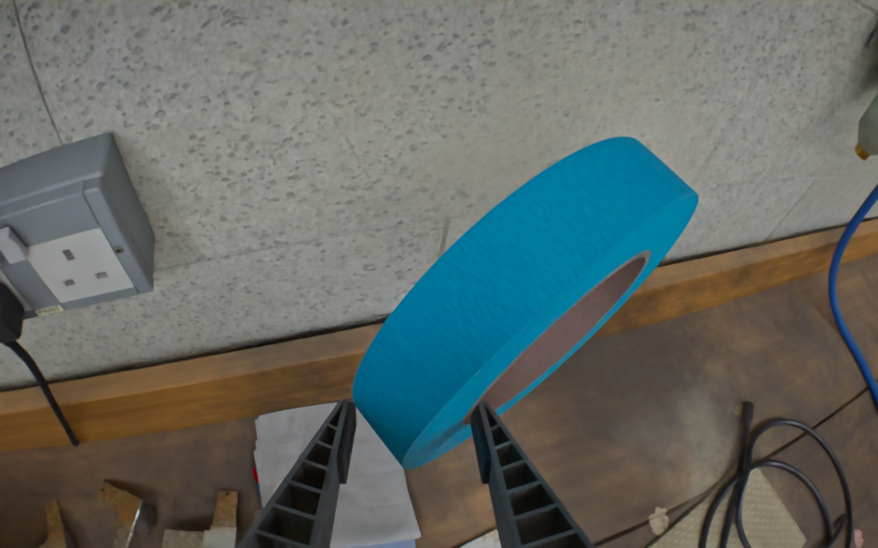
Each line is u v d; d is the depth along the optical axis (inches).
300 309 15.73
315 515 4.51
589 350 21.79
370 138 10.89
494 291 4.31
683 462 19.48
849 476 19.76
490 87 10.63
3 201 6.79
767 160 16.61
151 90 7.87
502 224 4.41
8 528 12.87
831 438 20.88
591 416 20.14
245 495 16.45
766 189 18.54
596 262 4.24
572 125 12.39
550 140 12.66
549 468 18.75
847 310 25.91
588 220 4.36
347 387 18.13
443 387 4.49
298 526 4.11
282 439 17.71
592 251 4.24
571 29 9.76
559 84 11.07
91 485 15.16
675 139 14.02
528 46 9.91
